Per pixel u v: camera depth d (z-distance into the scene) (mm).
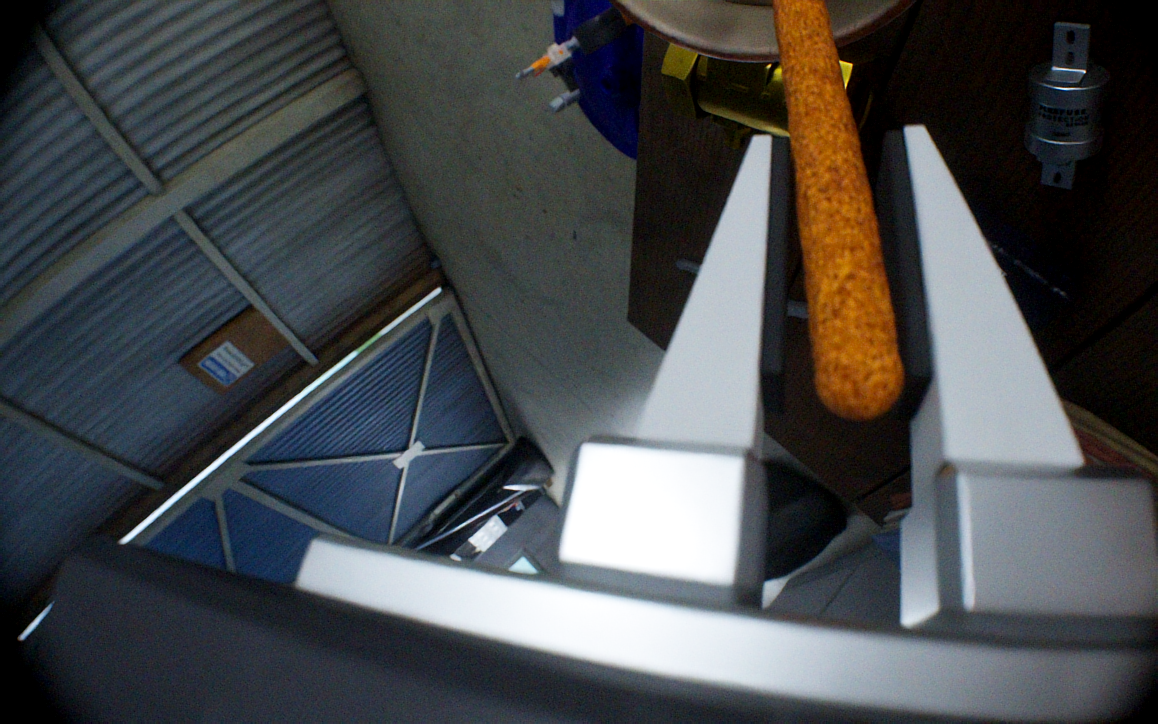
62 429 2668
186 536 3706
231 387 3338
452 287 4149
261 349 3337
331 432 4270
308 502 4633
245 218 2797
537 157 1955
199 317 2944
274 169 2746
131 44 1912
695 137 381
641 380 2626
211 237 2713
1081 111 181
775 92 256
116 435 2970
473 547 7705
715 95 281
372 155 3123
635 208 491
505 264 2960
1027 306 254
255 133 2476
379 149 3135
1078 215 228
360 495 5201
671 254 498
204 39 2103
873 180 277
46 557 3011
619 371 2762
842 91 64
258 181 2718
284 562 4924
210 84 2254
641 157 438
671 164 418
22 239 2007
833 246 52
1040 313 251
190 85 2181
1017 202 247
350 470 4783
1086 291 246
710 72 276
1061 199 230
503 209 2488
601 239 2008
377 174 3242
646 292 578
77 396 2622
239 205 2728
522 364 4180
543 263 2561
